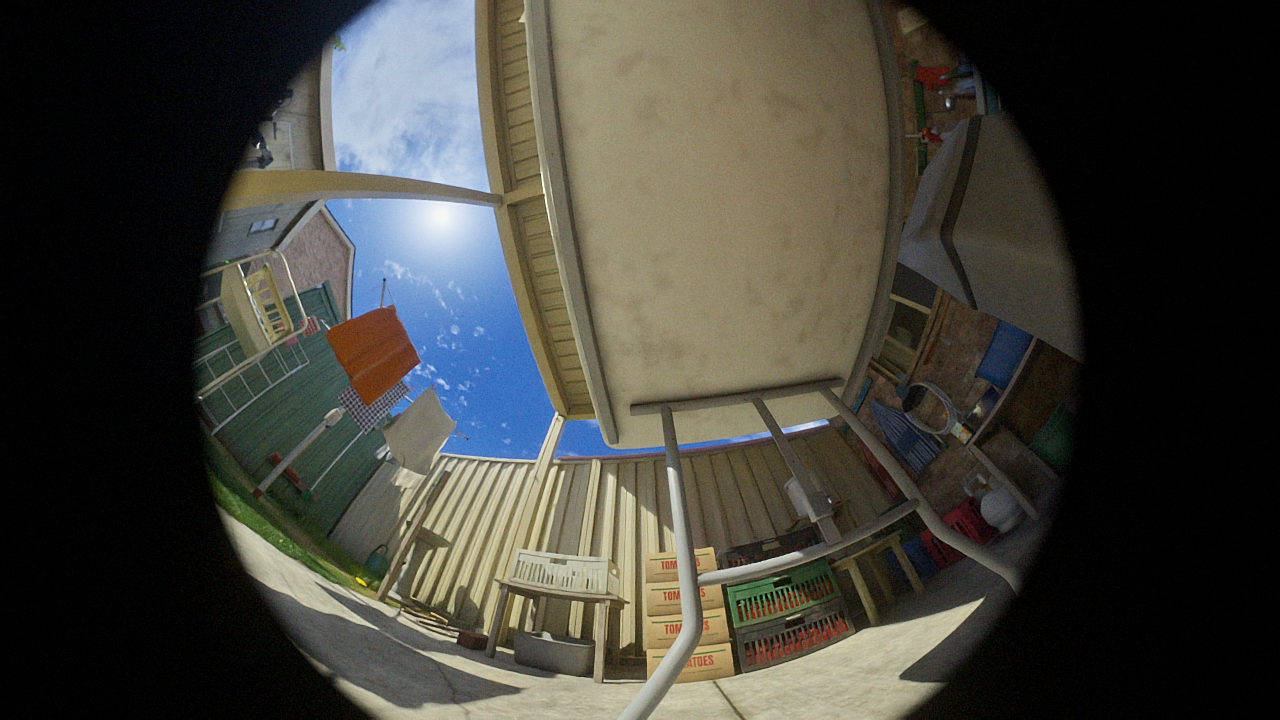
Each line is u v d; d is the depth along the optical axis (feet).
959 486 2.055
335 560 1.929
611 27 0.511
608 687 1.368
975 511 1.347
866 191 0.889
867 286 1.212
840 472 5.533
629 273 1.239
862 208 0.951
